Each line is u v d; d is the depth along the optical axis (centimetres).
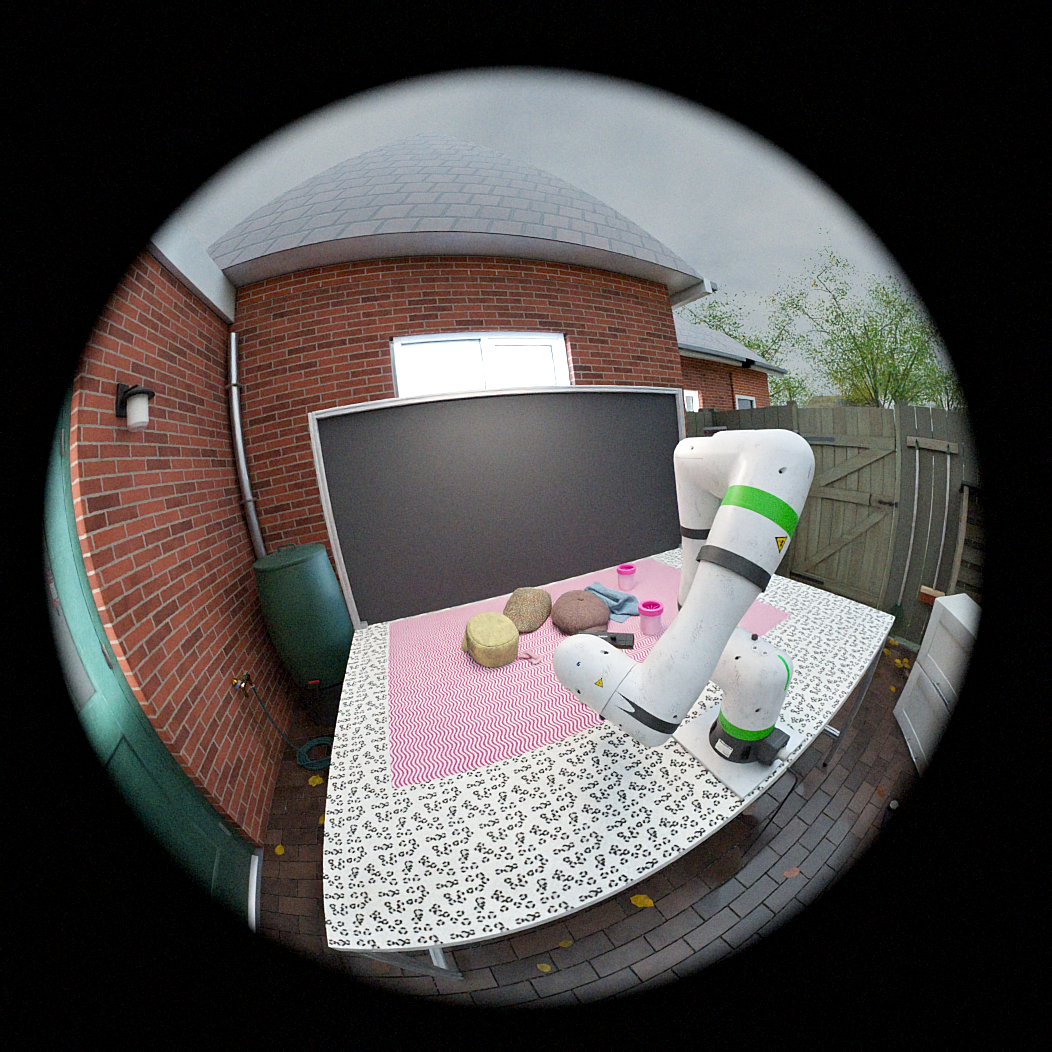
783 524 37.8
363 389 203.3
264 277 154.8
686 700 40.9
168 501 104.2
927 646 79.9
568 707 82.6
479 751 70.8
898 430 132.3
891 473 147.9
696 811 45.7
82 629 42.2
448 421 136.7
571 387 148.2
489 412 141.5
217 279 119.1
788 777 102.2
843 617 88.3
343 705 89.0
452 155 206.0
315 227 144.9
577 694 49.4
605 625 117.2
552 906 33.2
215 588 138.1
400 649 120.4
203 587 126.4
